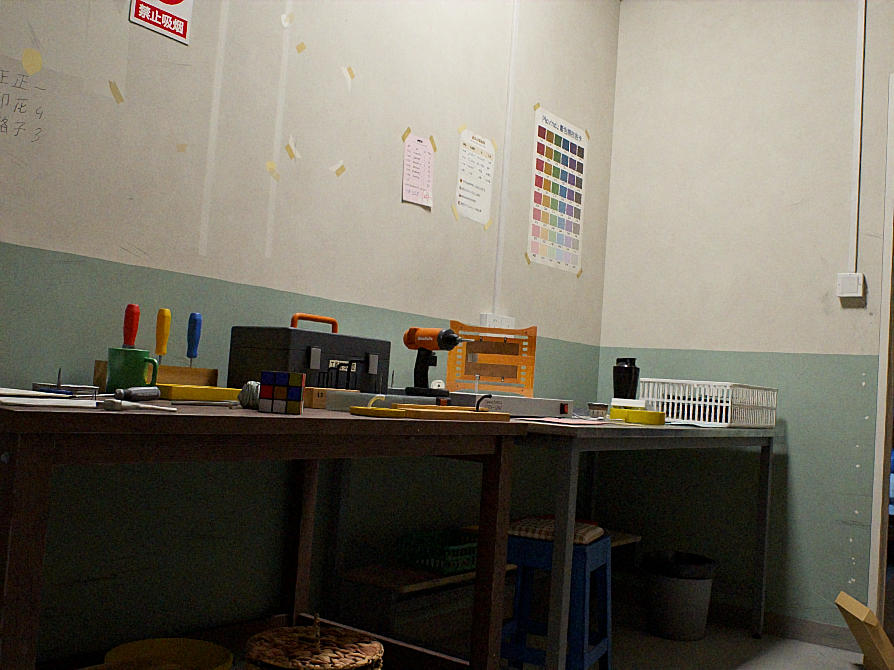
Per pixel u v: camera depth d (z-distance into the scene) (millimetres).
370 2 2610
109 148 1943
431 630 2906
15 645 1102
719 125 3593
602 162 3807
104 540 1953
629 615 3446
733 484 3429
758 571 3231
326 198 2483
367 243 2623
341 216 2533
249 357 2042
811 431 3275
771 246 3425
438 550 2790
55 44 1837
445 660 2037
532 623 2554
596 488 3772
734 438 2951
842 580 3164
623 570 3550
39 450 1124
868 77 3266
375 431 1610
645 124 3790
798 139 3399
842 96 3316
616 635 3137
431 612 2909
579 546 2259
